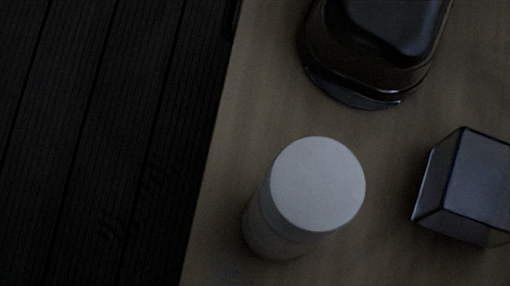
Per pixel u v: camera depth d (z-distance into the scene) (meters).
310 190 0.474
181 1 1.628
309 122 0.690
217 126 0.681
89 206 1.505
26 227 1.483
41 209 1.494
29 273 1.462
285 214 0.470
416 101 0.705
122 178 1.525
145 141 1.548
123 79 1.575
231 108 0.686
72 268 1.473
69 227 1.492
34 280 1.460
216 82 1.593
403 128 0.698
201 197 0.664
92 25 1.596
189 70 1.593
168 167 1.540
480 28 0.731
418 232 0.676
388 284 0.662
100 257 1.484
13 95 1.543
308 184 0.475
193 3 1.630
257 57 0.700
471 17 0.733
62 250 1.479
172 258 1.498
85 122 1.545
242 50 0.700
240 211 0.665
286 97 0.693
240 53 0.699
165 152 1.547
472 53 0.723
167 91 1.578
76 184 1.513
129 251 1.492
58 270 1.469
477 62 0.721
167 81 1.583
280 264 0.657
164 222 1.513
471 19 0.732
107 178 1.522
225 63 1.605
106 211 1.506
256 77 0.695
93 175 1.521
